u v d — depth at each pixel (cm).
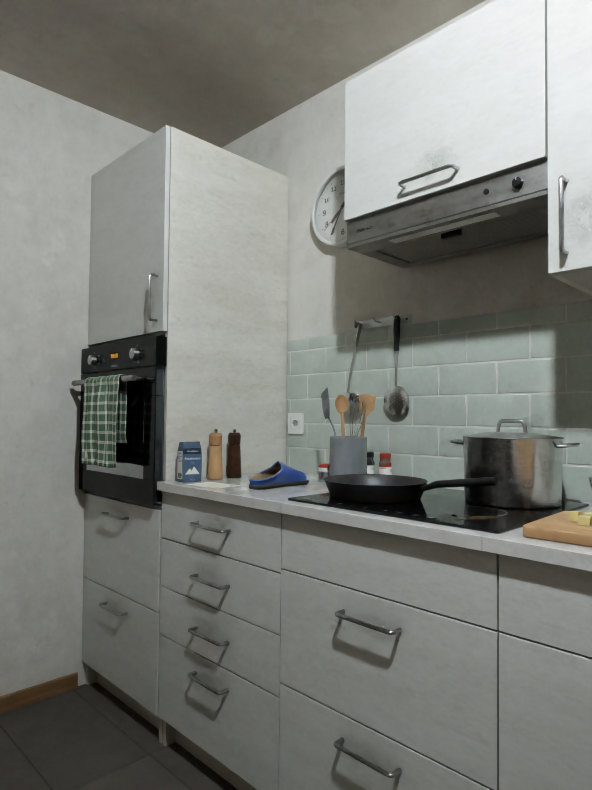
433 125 147.2
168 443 194.0
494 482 131.8
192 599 176.6
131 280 210.0
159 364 191.9
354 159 166.3
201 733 171.1
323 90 224.2
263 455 224.9
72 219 231.7
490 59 136.2
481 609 107.7
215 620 167.6
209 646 169.4
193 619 175.7
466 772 109.0
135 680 199.8
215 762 175.4
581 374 151.7
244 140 259.8
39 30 190.8
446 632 112.9
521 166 131.3
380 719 123.9
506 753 103.5
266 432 226.2
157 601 190.7
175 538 184.3
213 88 223.5
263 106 236.1
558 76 124.5
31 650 217.9
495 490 136.6
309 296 226.8
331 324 217.9
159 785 169.0
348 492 142.6
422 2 176.3
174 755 184.1
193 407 201.5
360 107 165.2
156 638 190.5
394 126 156.2
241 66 209.3
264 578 152.5
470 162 139.3
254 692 154.1
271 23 186.4
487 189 137.0
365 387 204.5
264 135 249.7
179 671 180.5
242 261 218.6
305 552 141.7
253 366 221.8
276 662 148.2
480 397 172.4
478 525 113.1
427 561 116.5
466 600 110.0
